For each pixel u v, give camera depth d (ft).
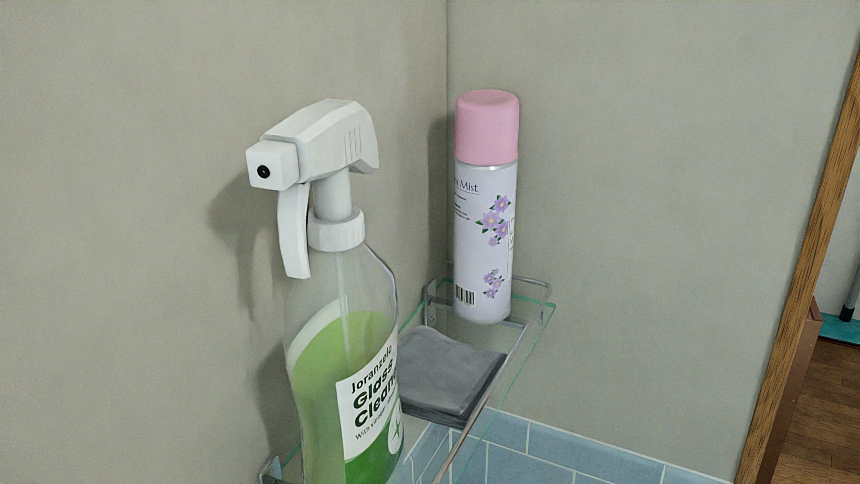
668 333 2.207
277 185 1.025
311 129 1.073
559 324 2.379
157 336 1.228
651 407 2.365
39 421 1.040
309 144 1.055
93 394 1.123
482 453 2.817
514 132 1.879
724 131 1.856
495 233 1.992
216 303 1.357
